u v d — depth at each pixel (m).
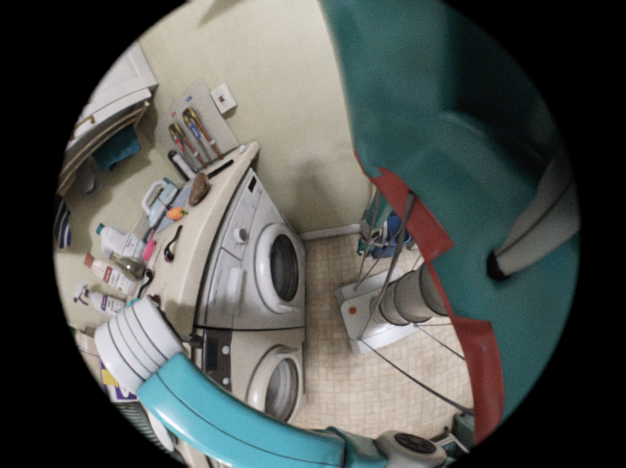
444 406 0.280
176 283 0.205
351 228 1.165
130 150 0.227
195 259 0.244
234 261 0.397
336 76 0.342
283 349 0.485
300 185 0.812
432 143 0.071
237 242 0.419
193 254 0.241
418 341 0.657
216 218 0.324
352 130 0.122
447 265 0.074
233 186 0.401
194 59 0.162
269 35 0.178
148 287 0.228
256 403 0.227
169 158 0.471
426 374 0.502
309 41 0.217
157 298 0.183
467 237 0.059
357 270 1.052
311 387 0.646
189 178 0.664
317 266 1.147
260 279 0.490
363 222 0.541
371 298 0.710
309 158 0.668
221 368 0.221
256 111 0.444
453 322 0.061
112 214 0.224
